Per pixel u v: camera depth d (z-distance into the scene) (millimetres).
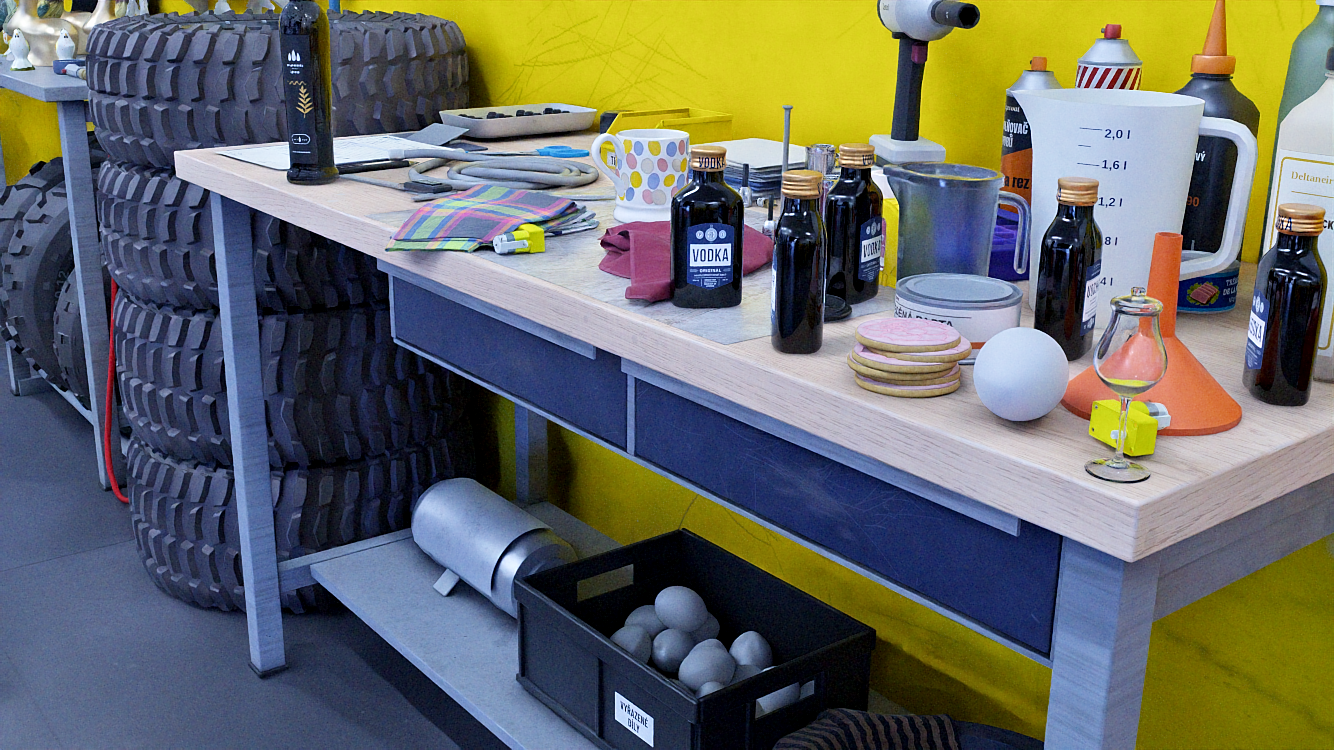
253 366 2148
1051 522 851
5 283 3209
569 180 1777
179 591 2510
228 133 2217
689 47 2100
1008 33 1624
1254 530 973
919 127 1760
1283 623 1468
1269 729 1503
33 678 2271
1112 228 1128
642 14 2179
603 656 1719
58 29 3160
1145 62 1486
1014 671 1789
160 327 2355
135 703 2203
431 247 1433
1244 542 1063
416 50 2317
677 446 1258
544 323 1292
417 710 2198
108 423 2974
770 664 1893
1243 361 1074
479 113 2288
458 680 1943
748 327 1149
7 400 3633
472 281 1389
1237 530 957
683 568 2054
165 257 2302
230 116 2208
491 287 1360
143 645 2385
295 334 2340
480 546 2105
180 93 2208
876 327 1016
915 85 1620
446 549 2170
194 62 2178
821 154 1667
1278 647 1478
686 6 2089
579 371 1369
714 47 2054
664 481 2352
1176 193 1130
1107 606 877
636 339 1176
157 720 2156
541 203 1508
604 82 2293
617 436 1335
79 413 3542
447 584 2199
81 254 2891
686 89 2123
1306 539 1132
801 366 1047
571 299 1247
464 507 2188
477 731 2142
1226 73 1291
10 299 3231
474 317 1523
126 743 2093
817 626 1828
